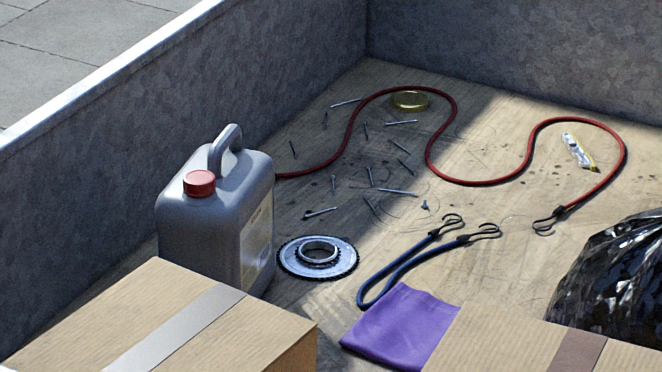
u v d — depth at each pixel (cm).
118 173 222.3
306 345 181.6
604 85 270.9
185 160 239.4
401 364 206.2
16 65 399.2
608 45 266.8
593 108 274.1
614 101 271.4
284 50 260.8
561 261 231.0
